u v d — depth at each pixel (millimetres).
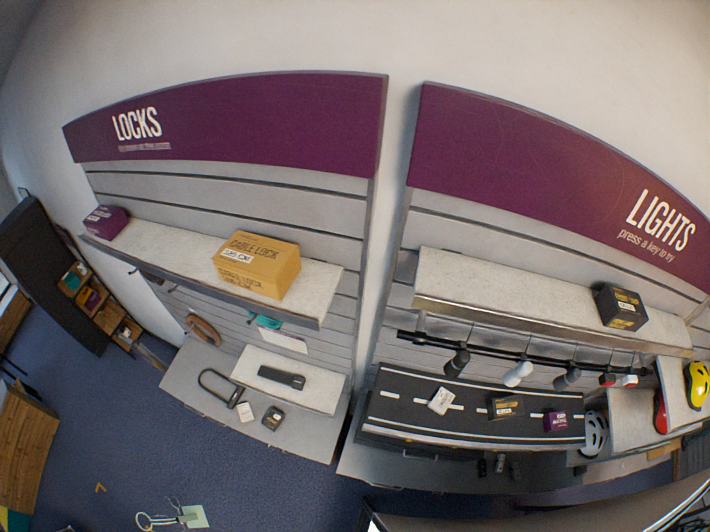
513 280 448
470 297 417
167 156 460
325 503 1432
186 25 290
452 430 740
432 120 311
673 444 620
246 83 324
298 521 1307
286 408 1261
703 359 424
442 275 448
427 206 439
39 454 800
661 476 888
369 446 1052
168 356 2124
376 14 261
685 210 215
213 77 373
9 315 1557
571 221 341
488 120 287
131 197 654
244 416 1180
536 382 794
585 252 393
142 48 320
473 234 451
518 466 944
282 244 539
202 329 1284
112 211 637
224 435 1718
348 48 309
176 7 257
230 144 412
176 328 1627
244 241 541
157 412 1726
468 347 546
